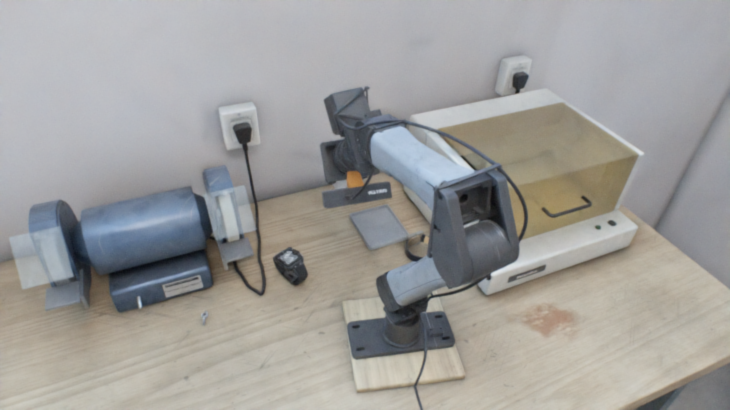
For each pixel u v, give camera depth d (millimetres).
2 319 927
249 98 1040
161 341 900
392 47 1103
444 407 818
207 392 827
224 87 1004
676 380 868
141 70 921
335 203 886
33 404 804
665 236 2134
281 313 955
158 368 859
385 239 1114
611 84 1474
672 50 1491
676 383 874
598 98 1490
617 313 976
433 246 609
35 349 881
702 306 995
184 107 996
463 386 848
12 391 820
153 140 1012
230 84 1005
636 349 914
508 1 1151
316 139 1172
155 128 999
